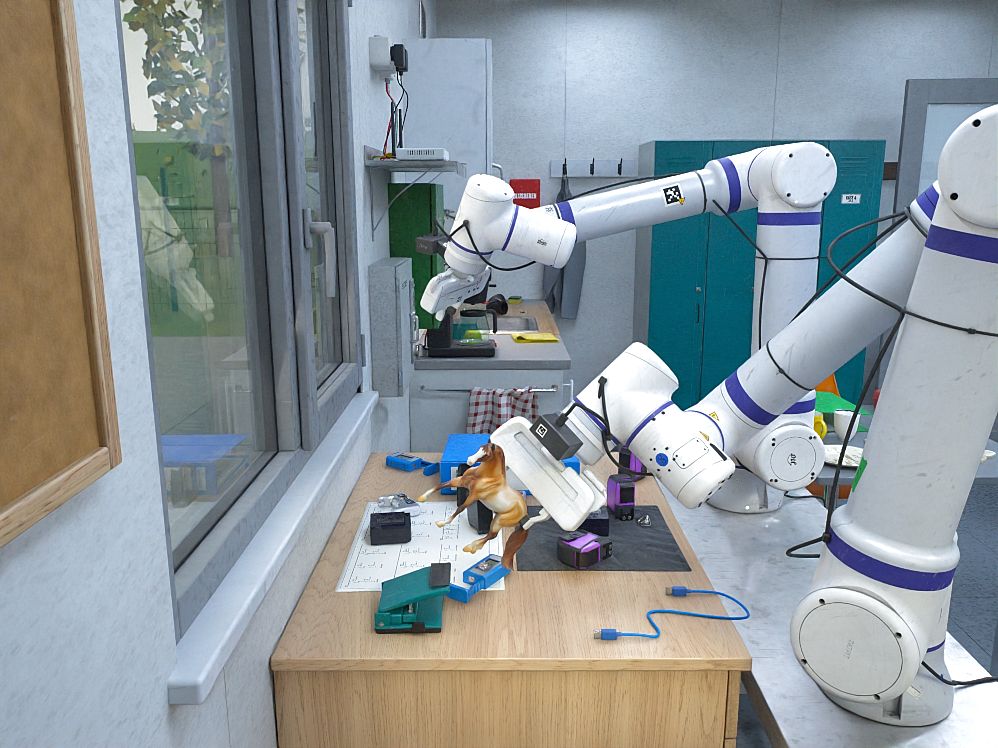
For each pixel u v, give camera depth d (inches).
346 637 49.95
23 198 22.35
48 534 24.61
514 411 121.79
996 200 34.52
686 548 62.32
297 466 57.40
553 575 57.98
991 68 181.50
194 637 36.68
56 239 24.01
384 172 97.26
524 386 122.51
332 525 66.52
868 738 46.25
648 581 57.04
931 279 37.50
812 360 47.13
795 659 54.12
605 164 185.64
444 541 63.66
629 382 48.85
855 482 42.01
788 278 68.42
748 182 71.52
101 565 27.89
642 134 184.90
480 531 64.47
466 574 56.51
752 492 78.67
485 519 64.54
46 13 23.50
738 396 50.12
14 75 21.94
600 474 78.82
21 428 22.23
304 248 55.97
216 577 40.92
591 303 193.24
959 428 37.76
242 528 45.08
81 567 26.55
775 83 182.40
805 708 48.97
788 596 62.57
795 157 65.59
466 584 56.67
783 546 71.44
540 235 66.11
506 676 48.46
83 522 26.69
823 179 66.19
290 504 52.40
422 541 63.68
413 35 130.85
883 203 187.93
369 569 58.96
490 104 116.45
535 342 135.48
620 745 49.42
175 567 38.70
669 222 169.59
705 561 68.57
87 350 25.80
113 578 28.75
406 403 119.87
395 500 70.21
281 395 55.90
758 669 52.99
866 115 183.78
